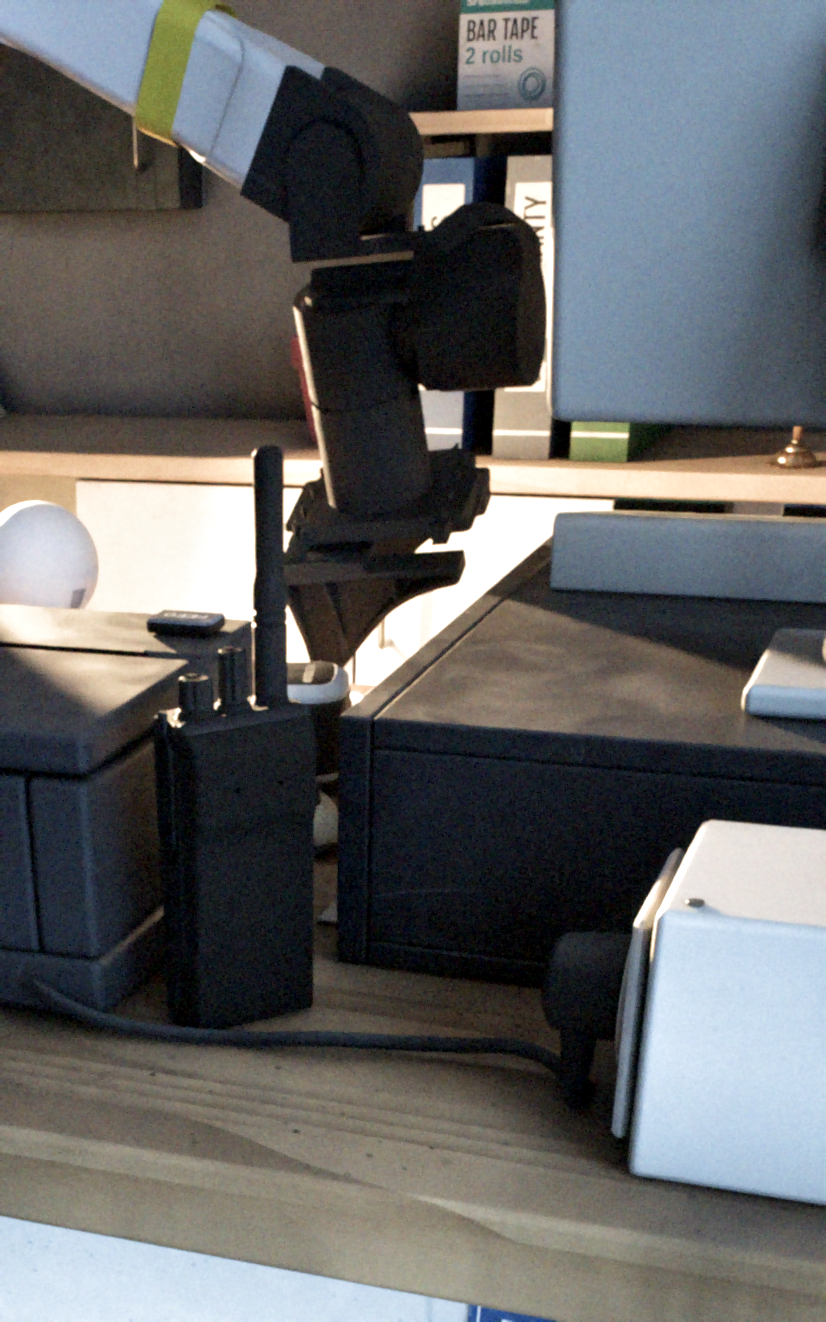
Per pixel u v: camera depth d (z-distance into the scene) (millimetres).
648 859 685
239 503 2284
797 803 654
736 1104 569
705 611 830
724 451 2186
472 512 965
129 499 2335
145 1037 697
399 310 872
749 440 2254
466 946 732
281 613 641
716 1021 557
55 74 2341
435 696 720
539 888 707
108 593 2413
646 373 714
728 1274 562
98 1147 631
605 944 601
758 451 2179
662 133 654
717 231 670
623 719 686
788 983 542
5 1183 654
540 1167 607
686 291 688
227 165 862
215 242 2456
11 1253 780
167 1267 751
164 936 746
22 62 2349
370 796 715
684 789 666
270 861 673
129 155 2359
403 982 740
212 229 2449
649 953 570
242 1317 750
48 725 654
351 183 838
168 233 2473
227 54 842
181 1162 621
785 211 657
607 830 685
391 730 696
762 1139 572
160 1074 674
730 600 847
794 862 578
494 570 2210
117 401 2619
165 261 2493
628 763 669
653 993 560
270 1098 655
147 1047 695
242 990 696
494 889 715
